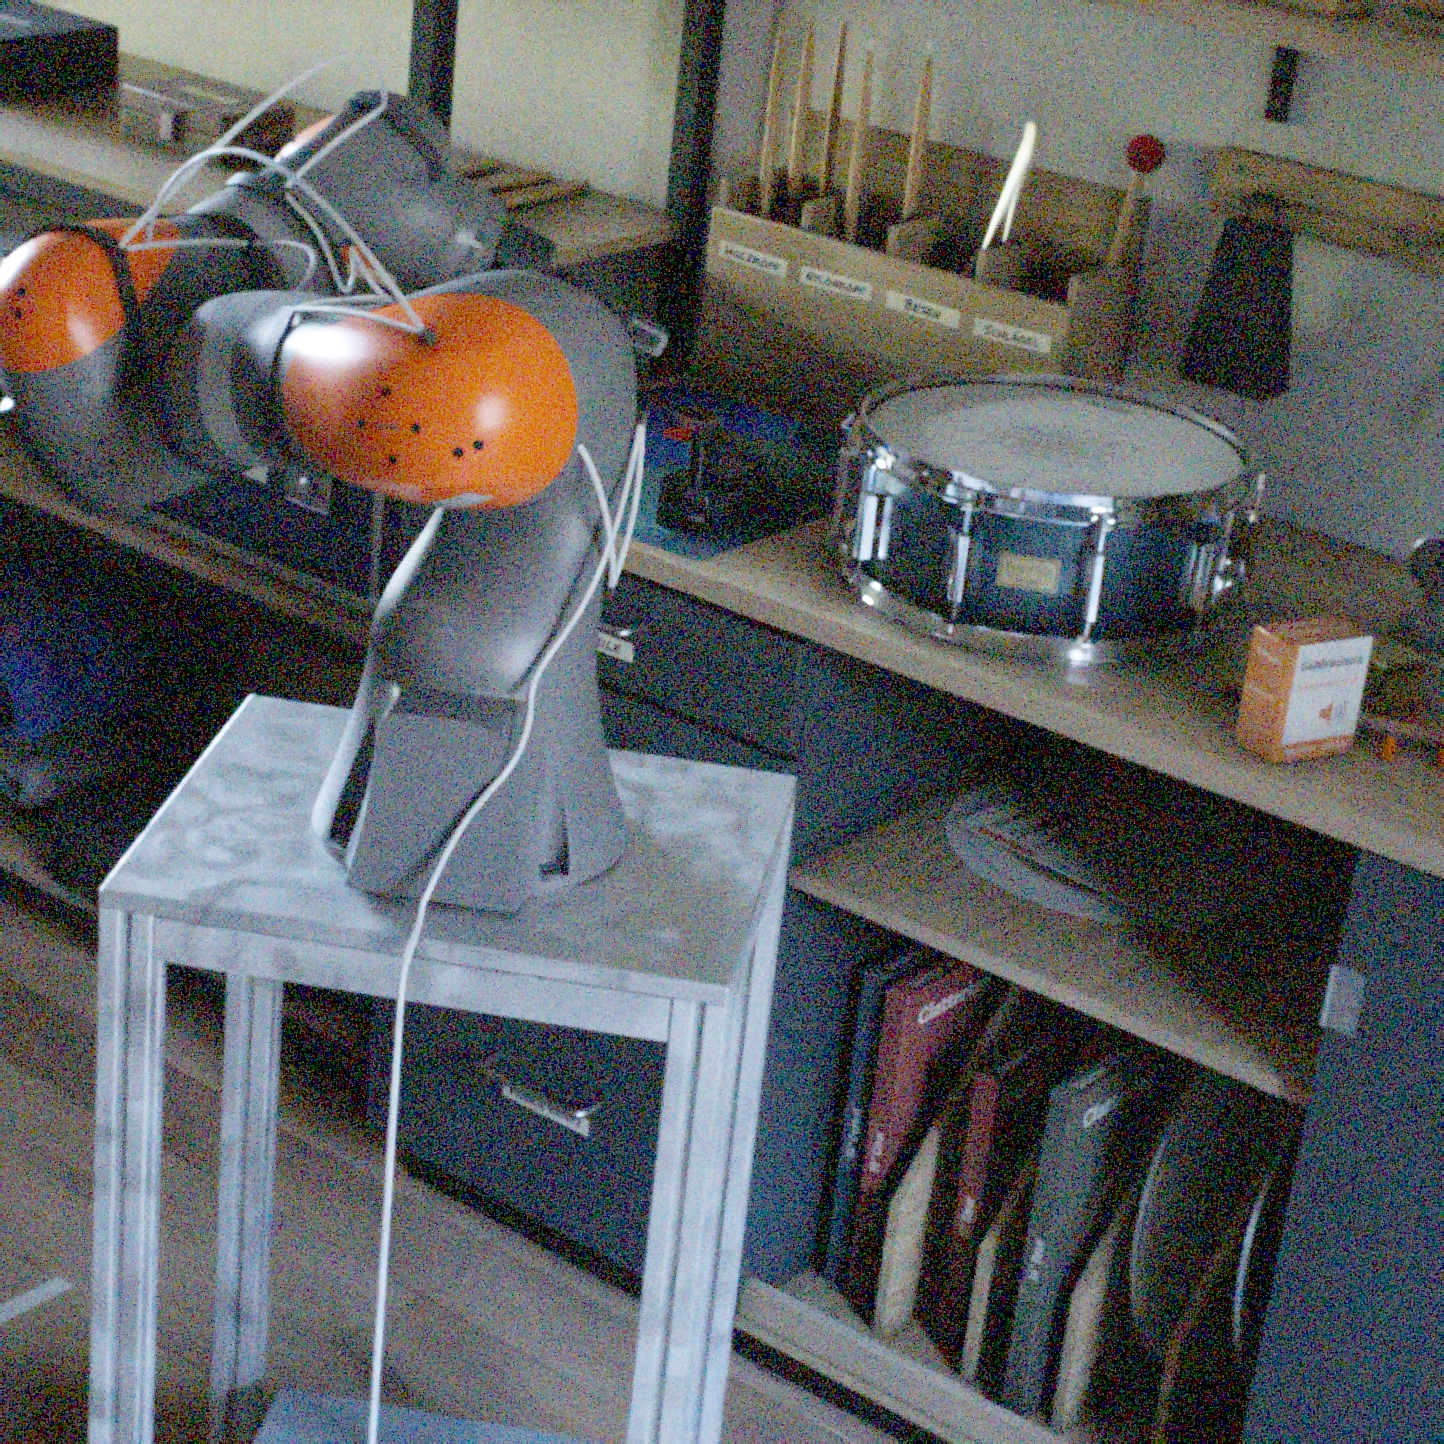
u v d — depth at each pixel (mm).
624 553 2311
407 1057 3407
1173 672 2825
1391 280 3110
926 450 2867
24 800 4074
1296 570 3112
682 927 2277
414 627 2264
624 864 2364
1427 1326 2661
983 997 3234
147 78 4039
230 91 3744
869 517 2863
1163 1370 3198
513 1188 3353
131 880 2263
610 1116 3229
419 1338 3286
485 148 3824
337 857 2321
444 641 2253
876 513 2863
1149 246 3274
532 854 2290
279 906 2247
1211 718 2732
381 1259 2282
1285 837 3191
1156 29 3202
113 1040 2294
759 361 3463
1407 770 2665
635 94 3654
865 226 3471
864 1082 3183
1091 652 2823
